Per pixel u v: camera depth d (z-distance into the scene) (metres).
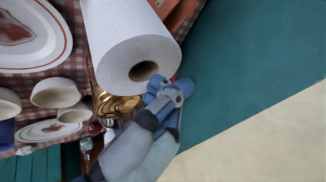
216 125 0.434
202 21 0.445
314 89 0.250
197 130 0.504
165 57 0.179
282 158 0.299
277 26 0.287
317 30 0.241
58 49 0.315
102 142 2.074
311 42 0.249
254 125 0.340
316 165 0.256
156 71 0.198
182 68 0.544
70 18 0.288
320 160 0.252
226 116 0.402
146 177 0.074
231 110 0.387
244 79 0.351
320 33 0.239
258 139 0.336
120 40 0.130
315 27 0.243
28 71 0.324
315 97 0.250
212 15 0.413
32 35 0.280
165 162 0.084
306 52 0.255
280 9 0.281
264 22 0.305
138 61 0.163
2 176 1.109
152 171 0.077
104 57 0.136
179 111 0.111
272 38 0.296
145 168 0.075
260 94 0.324
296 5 0.261
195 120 0.509
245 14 0.336
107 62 0.143
